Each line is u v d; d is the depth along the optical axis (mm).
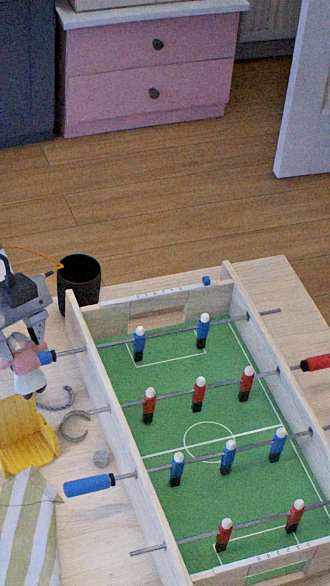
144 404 1632
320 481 1590
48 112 3023
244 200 2961
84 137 3157
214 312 1827
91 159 3081
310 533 1539
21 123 3028
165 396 1633
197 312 1814
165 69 3010
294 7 3270
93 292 1793
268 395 1717
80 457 1670
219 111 3228
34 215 2904
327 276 2753
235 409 1697
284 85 3388
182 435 1661
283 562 1434
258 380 1739
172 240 2838
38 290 1407
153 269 2760
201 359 1769
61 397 1751
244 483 1600
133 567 1536
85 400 1747
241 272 1958
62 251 2804
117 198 2957
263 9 3246
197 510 1567
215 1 2871
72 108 3036
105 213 2912
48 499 1603
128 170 3046
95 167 3054
